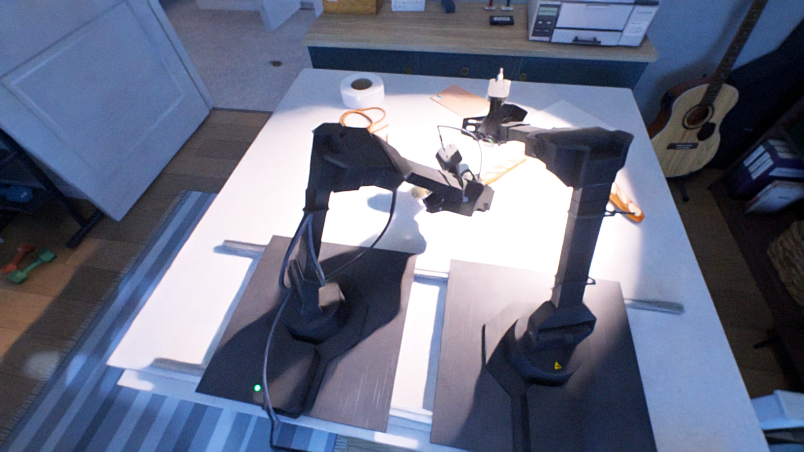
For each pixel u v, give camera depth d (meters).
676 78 1.787
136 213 1.983
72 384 1.418
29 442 1.297
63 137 1.613
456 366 0.649
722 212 1.815
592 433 0.576
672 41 1.653
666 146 1.698
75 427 1.322
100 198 1.809
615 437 0.571
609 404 0.601
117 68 1.819
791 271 1.437
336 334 0.686
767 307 1.506
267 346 0.556
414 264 0.786
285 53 3.067
